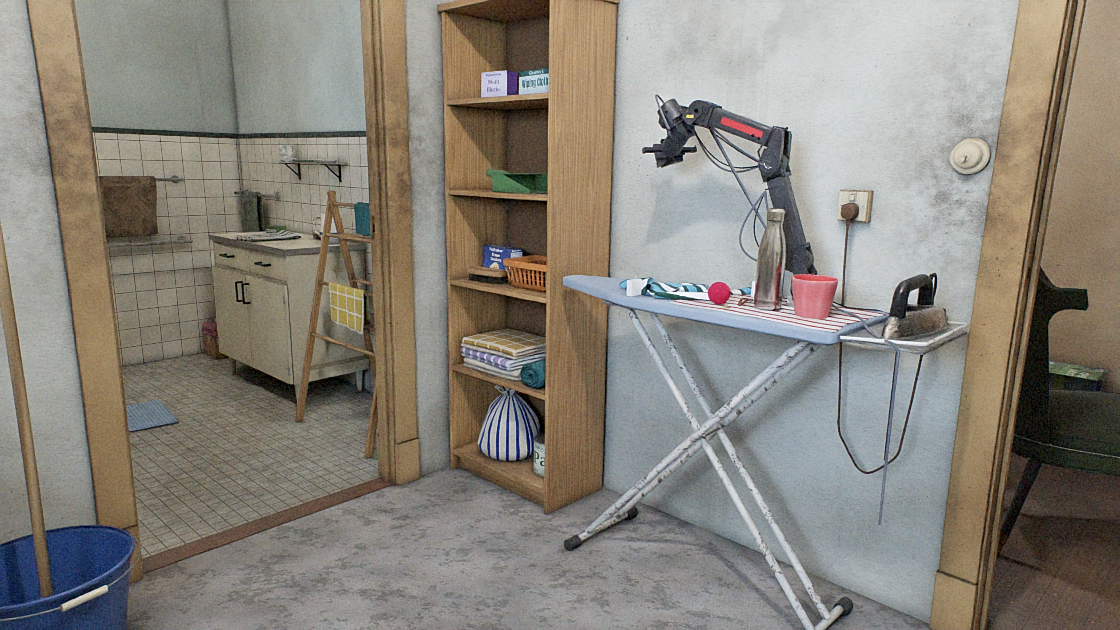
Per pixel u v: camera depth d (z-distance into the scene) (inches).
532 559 90.95
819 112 80.34
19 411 67.23
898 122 74.93
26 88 72.25
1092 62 123.79
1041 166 67.18
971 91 70.15
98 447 80.86
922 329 65.60
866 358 80.54
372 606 81.19
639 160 98.06
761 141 75.70
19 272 74.06
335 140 150.61
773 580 87.43
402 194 103.11
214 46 175.48
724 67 87.49
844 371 82.47
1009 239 69.03
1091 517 105.43
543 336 114.43
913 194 74.88
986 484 73.43
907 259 76.14
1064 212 129.05
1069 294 85.38
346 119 147.14
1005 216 68.99
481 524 99.44
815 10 79.18
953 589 76.94
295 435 130.43
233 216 184.19
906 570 80.96
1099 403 97.57
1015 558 93.88
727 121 77.35
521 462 111.35
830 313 73.18
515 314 118.31
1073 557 94.59
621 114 99.08
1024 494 92.41
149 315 174.14
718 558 91.95
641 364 102.81
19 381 66.79
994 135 69.35
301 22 153.64
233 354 159.19
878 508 82.08
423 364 111.36
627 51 96.95
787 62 82.07
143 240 170.74
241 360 156.65
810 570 89.06
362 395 152.78
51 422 78.03
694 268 94.38
